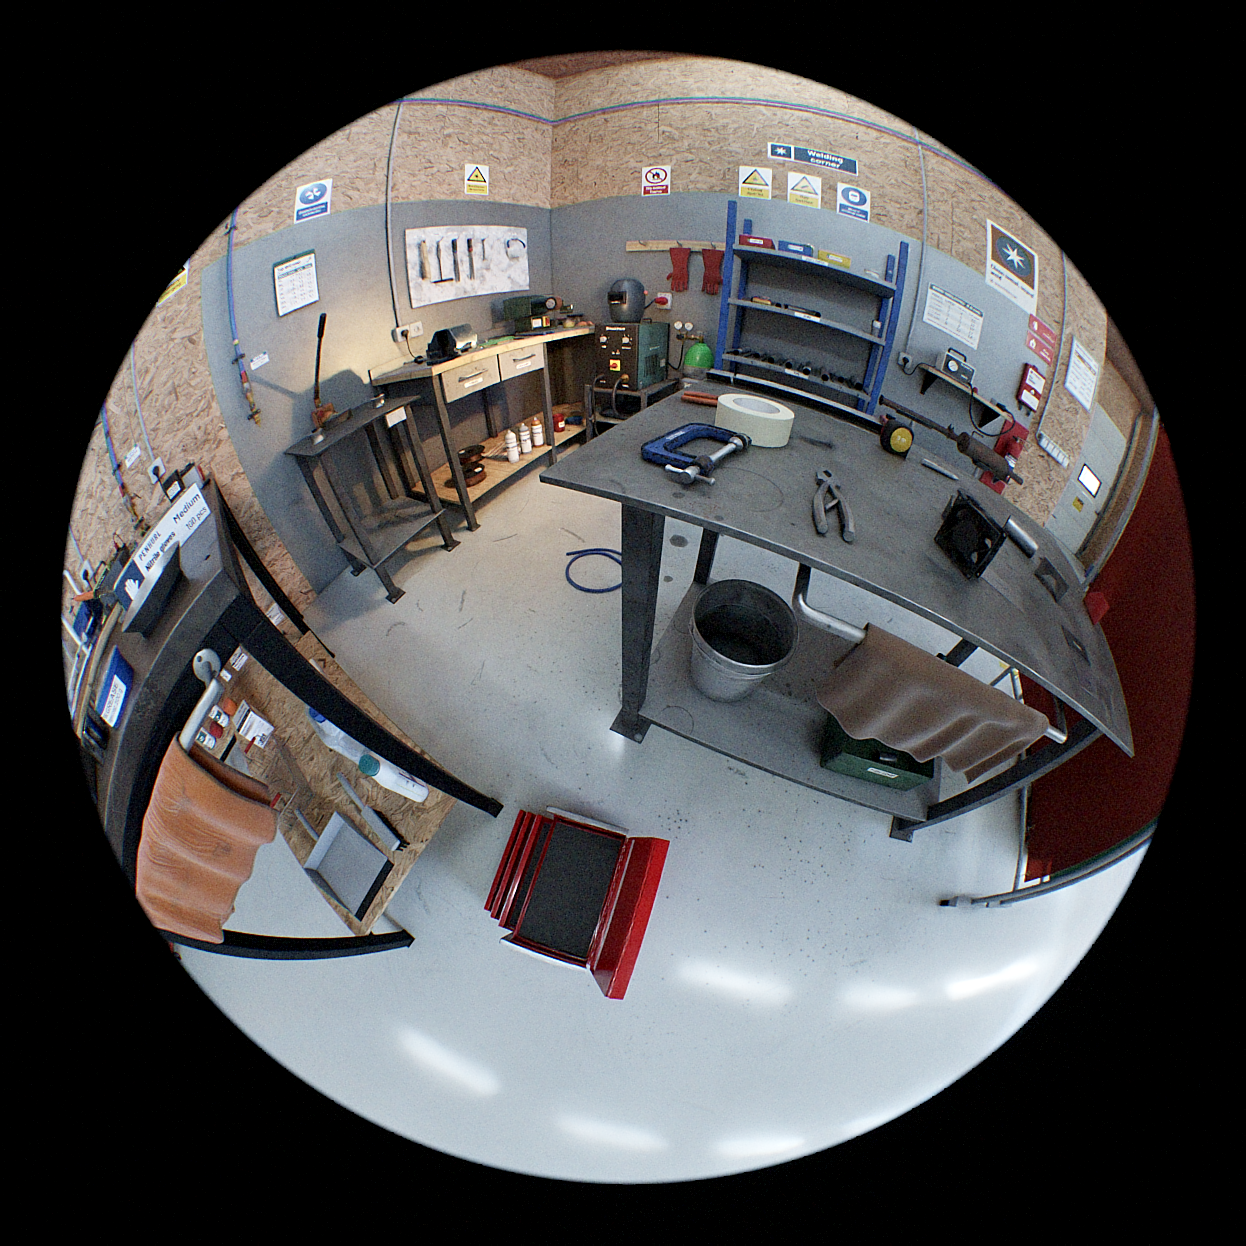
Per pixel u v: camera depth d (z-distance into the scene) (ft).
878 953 1.714
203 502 0.762
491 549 5.361
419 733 3.370
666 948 2.116
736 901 2.384
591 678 3.919
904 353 3.983
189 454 1.495
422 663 3.962
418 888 2.284
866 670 1.014
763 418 1.454
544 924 1.891
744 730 2.999
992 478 4.416
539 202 3.856
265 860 1.871
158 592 0.358
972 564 0.971
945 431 3.916
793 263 3.414
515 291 5.375
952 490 1.605
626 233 4.500
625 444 1.504
